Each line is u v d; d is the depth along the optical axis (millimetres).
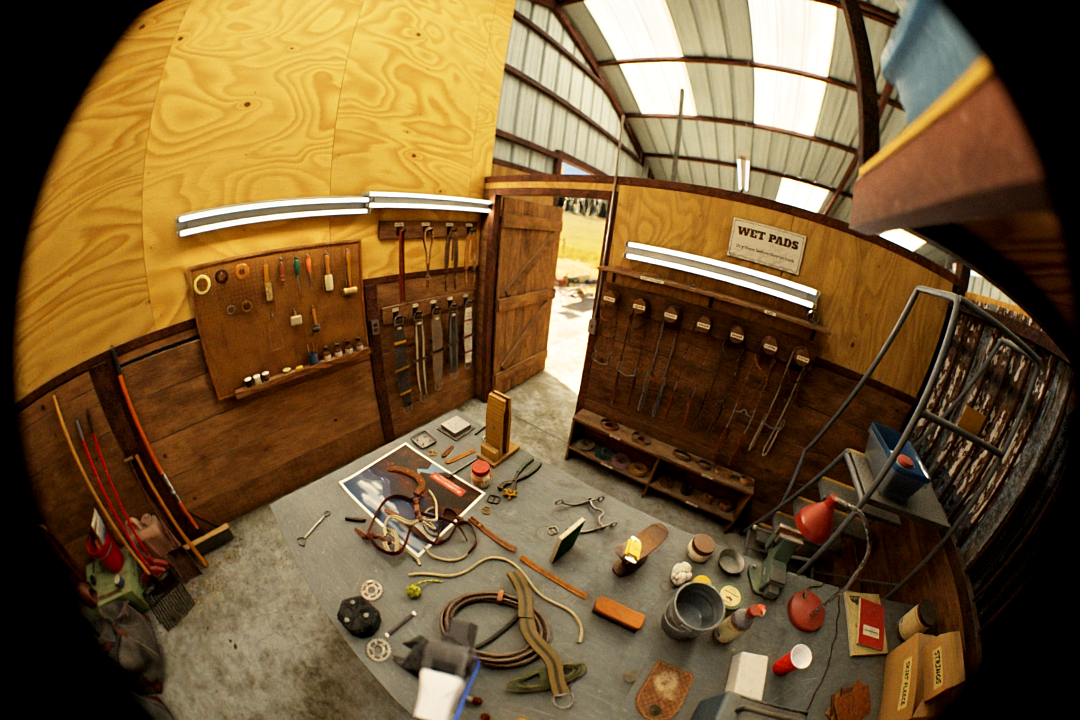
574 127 3299
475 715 393
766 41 1630
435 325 2542
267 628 830
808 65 1603
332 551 721
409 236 2090
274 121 983
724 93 2790
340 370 1971
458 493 1059
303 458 1838
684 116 3595
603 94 3526
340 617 507
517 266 3018
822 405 1485
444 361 2852
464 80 1852
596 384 2449
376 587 658
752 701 306
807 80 1818
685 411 2075
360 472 1046
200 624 569
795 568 1535
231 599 849
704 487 2129
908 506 569
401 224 1994
